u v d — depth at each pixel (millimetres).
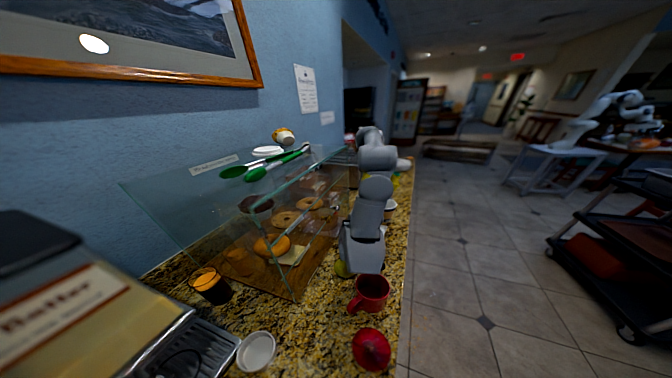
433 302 1226
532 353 962
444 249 1644
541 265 1443
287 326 446
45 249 180
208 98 569
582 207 2117
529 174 3031
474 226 1909
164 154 494
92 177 388
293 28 849
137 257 484
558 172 3045
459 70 5462
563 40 4270
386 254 637
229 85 587
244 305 499
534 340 1012
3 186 303
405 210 881
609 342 987
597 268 1183
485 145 3433
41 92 317
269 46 744
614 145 2145
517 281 1332
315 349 402
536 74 5376
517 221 1948
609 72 3240
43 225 220
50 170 340
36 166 327
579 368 902
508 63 5040
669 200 884
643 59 4278
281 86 851
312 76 1061
